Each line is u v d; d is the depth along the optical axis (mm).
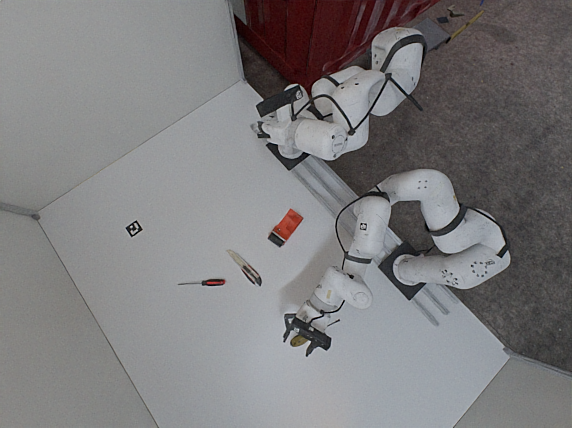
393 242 908
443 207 544
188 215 930
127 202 943
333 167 1804
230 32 886
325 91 658
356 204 657
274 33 1680
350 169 1801
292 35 1523
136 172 978
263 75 2033
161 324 824
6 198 809
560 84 2033
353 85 395
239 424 748
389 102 493
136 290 854
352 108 407
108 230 912
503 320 1523
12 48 548
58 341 664
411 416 758
